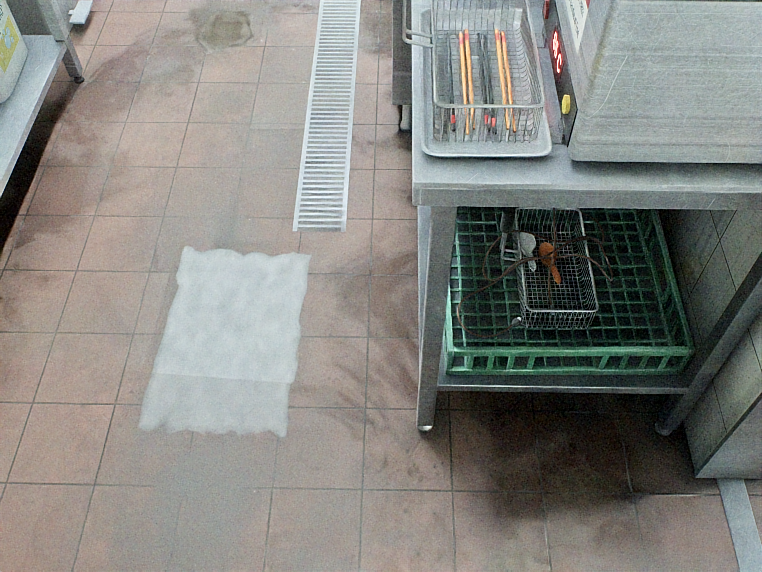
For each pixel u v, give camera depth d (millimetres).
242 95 2470
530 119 1122
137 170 2263
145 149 2318
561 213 1847
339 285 2004
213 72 2542
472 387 1573
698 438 1672
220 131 2366
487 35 1259
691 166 1074
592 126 1007
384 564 1570
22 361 1864
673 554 1580
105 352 1880
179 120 2397
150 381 1830
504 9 1271
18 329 1921
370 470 1694
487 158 1084
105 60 2582
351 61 2574
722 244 1563
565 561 1572
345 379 1833
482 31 1265
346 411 1782
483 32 1264
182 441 1736
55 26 2327
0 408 1787
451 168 1072
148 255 2066
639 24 880
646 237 1781
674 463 1702
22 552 1584
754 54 910
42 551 1586
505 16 1276
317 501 1651
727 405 1529
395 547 1591
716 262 1591
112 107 2435
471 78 1171
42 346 1891
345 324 1930
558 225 1833
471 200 1084
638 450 1721
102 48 2623
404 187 2219
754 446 1542
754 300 1305
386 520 1625
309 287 2000
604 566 1566
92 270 2035
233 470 1693
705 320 1644
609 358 1595
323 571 1561
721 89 953
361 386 1822
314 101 2450
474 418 1770
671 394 1653
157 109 2429
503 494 1660
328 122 2389
